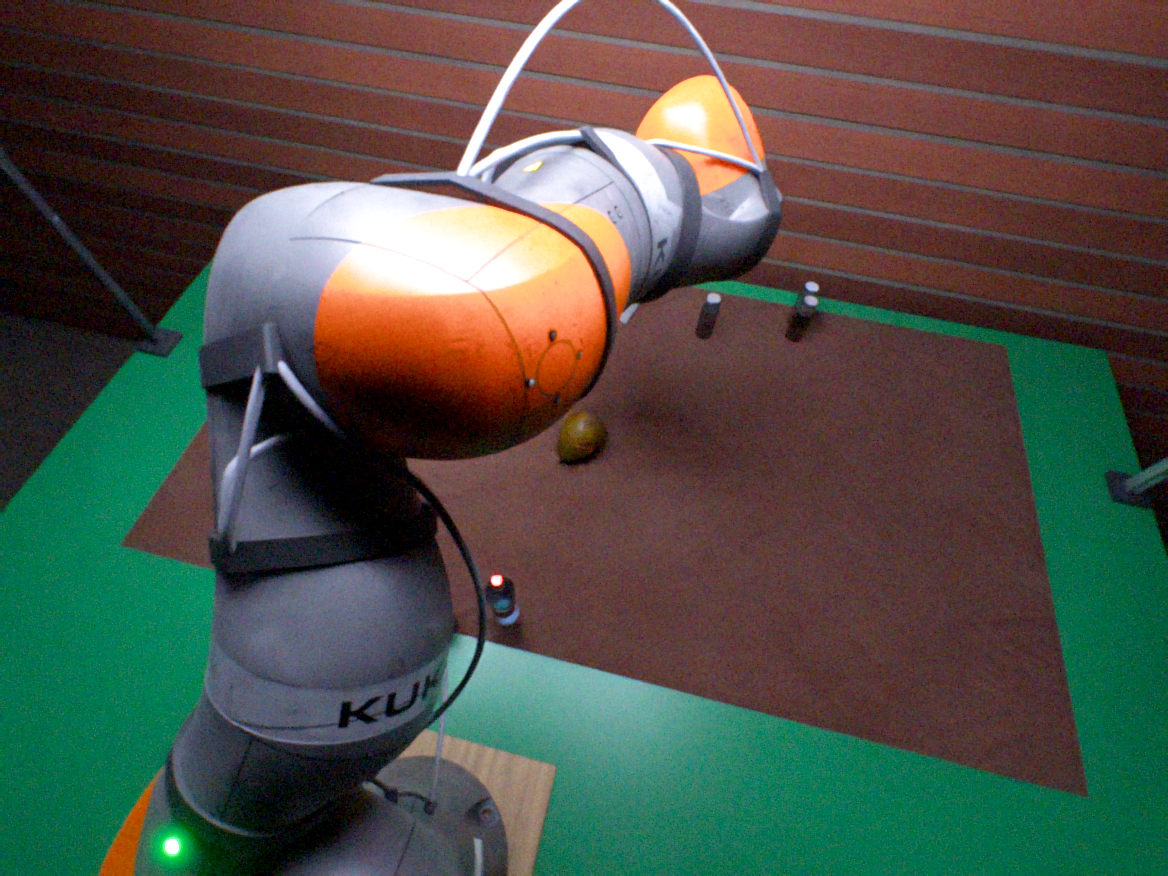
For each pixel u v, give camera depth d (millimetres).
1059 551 961
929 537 967
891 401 1111
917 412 1099
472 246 250
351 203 265
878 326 1210
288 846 370
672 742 801
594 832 745
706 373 1135
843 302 1245
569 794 766
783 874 728
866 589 919
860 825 756
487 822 731
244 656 295
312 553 296
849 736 810
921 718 823
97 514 953
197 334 1156
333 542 299
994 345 1191
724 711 823
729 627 883
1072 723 825
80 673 828
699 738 804
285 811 318
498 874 688
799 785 778
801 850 741
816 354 1167
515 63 305
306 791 313
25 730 789
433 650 333
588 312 281
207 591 893
